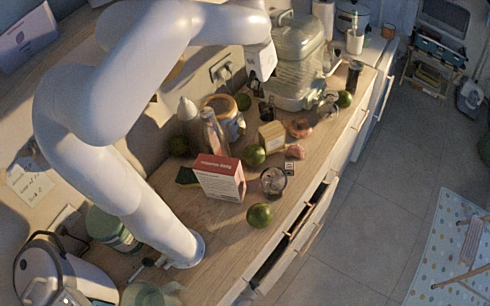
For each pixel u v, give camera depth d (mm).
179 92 853
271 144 844
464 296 1027
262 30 455
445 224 1374
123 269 714
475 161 1583
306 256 1468
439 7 1605
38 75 295
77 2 422
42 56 298
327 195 971
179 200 835
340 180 1724
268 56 638
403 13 1415
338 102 927
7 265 498
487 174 1485
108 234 613
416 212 1482
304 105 954
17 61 301
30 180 520
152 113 800
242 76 1099
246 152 825
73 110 216
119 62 228
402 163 1716
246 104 972
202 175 712
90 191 334
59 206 634
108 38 273
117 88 234
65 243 697
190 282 666
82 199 703
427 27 1808
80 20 356
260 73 645
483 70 1700
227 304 761
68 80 233
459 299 1031
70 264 503
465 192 1462
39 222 584
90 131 230
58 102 235
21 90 280
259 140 870
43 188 564
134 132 774
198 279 680
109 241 622
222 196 793
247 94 989
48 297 397
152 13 239
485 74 1706
